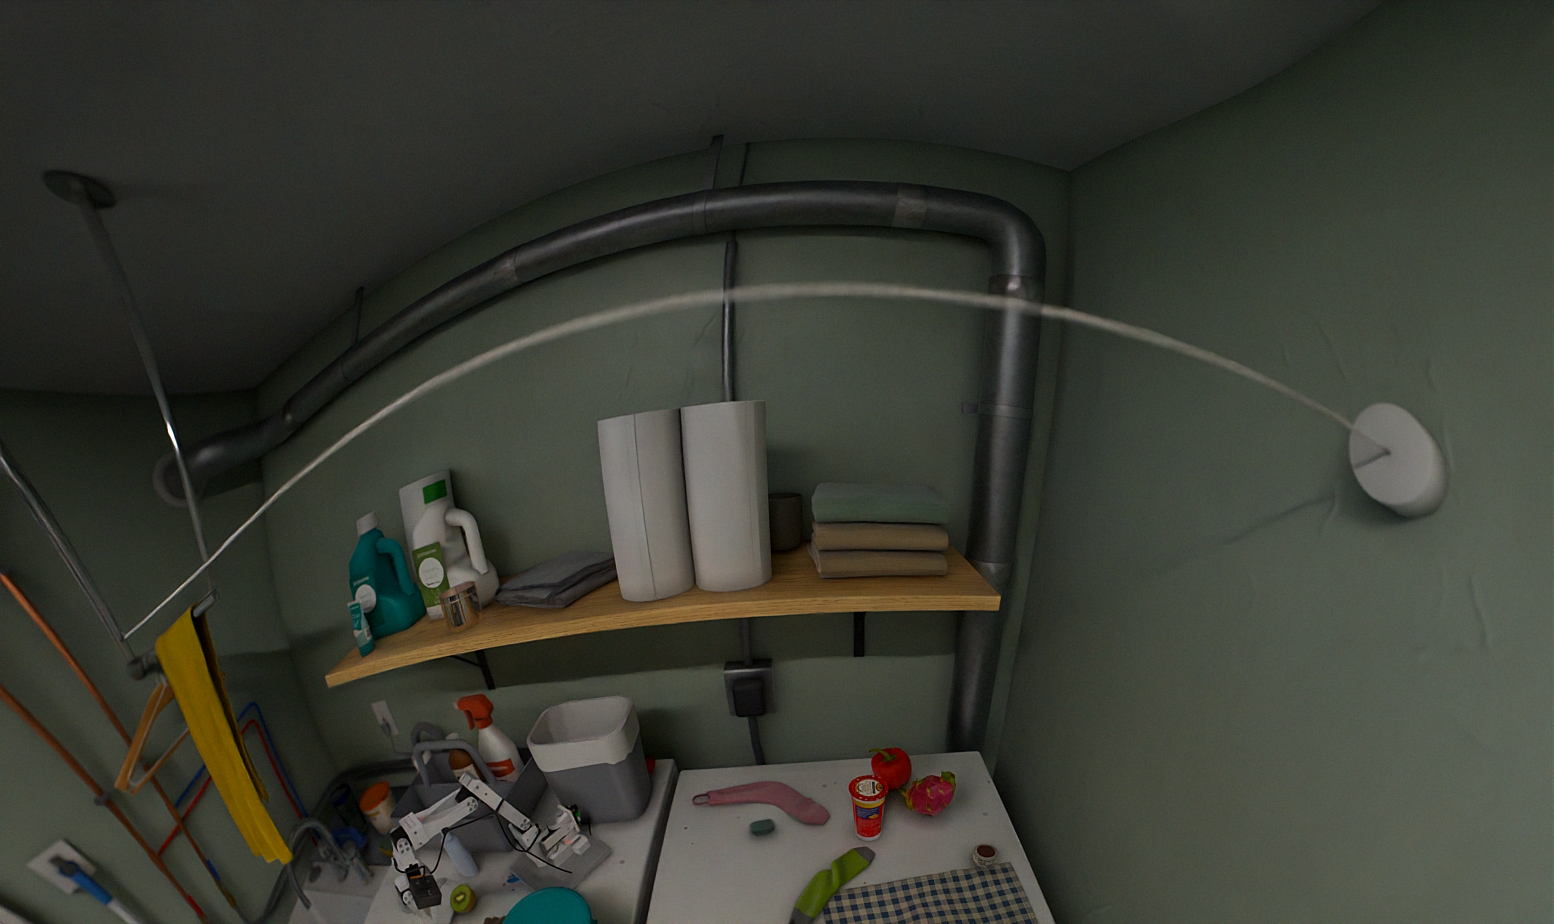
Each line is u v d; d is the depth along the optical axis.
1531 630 0.157
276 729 0.657
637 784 0.912
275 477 0.364
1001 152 0.464
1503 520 0.156
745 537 0.682
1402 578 0.292
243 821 0.378
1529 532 0.129
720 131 0.320
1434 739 0.282
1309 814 0.439
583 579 0.723
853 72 0.185
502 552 0.834
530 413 0.677
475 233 0.303
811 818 0.972
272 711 0.632
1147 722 0.734
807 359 0.754
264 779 0.594
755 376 0.757
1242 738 0.538
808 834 0.952
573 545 0.874
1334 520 0.355
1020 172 0.508
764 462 0.652
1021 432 0.810
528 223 0.362
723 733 1.232
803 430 0.841
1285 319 0.304
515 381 0.621
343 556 0.659
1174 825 0.681
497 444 0.690
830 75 0.189
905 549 0.765
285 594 0.597
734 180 0.462
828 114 0.321
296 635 0.688
